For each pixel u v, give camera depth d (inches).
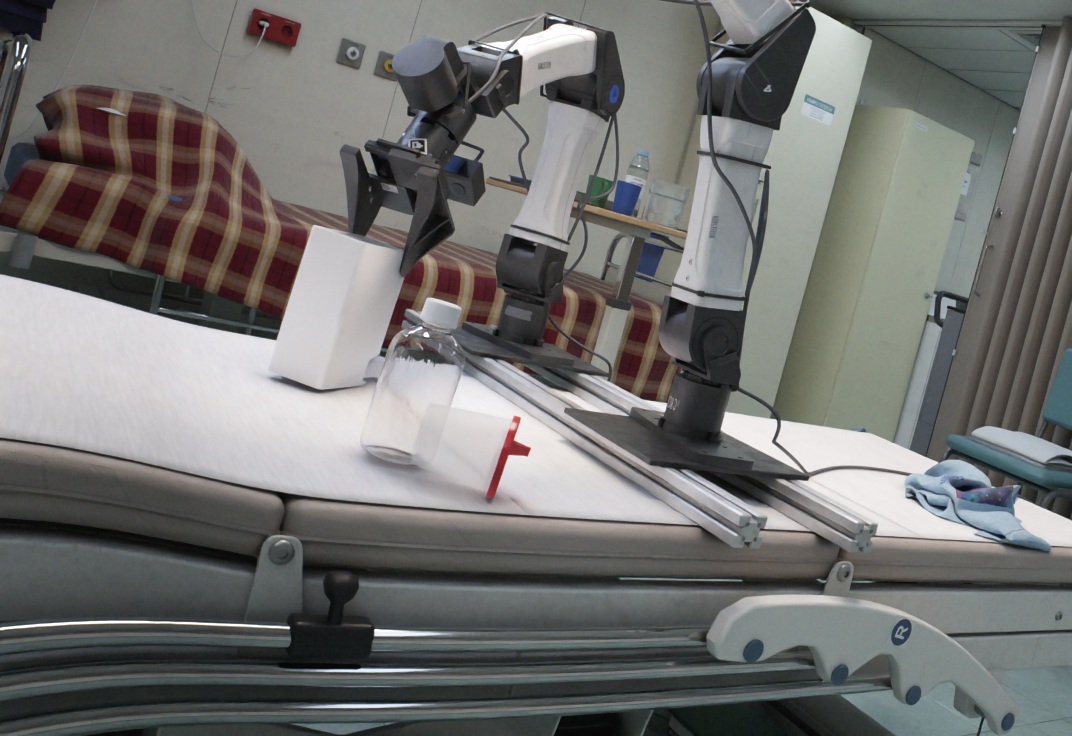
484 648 30.77
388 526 29.36
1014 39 176.82
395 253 42.95
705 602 37.41
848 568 41.45
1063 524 59.08
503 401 49.29
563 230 57.60
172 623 24.73
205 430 30.10
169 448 26.95
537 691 33.44
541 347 57.83
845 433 70.89
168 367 35.55
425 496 31.48
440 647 29.80
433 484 32.95
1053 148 153.60
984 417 154.04
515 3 156.06
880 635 40.90
